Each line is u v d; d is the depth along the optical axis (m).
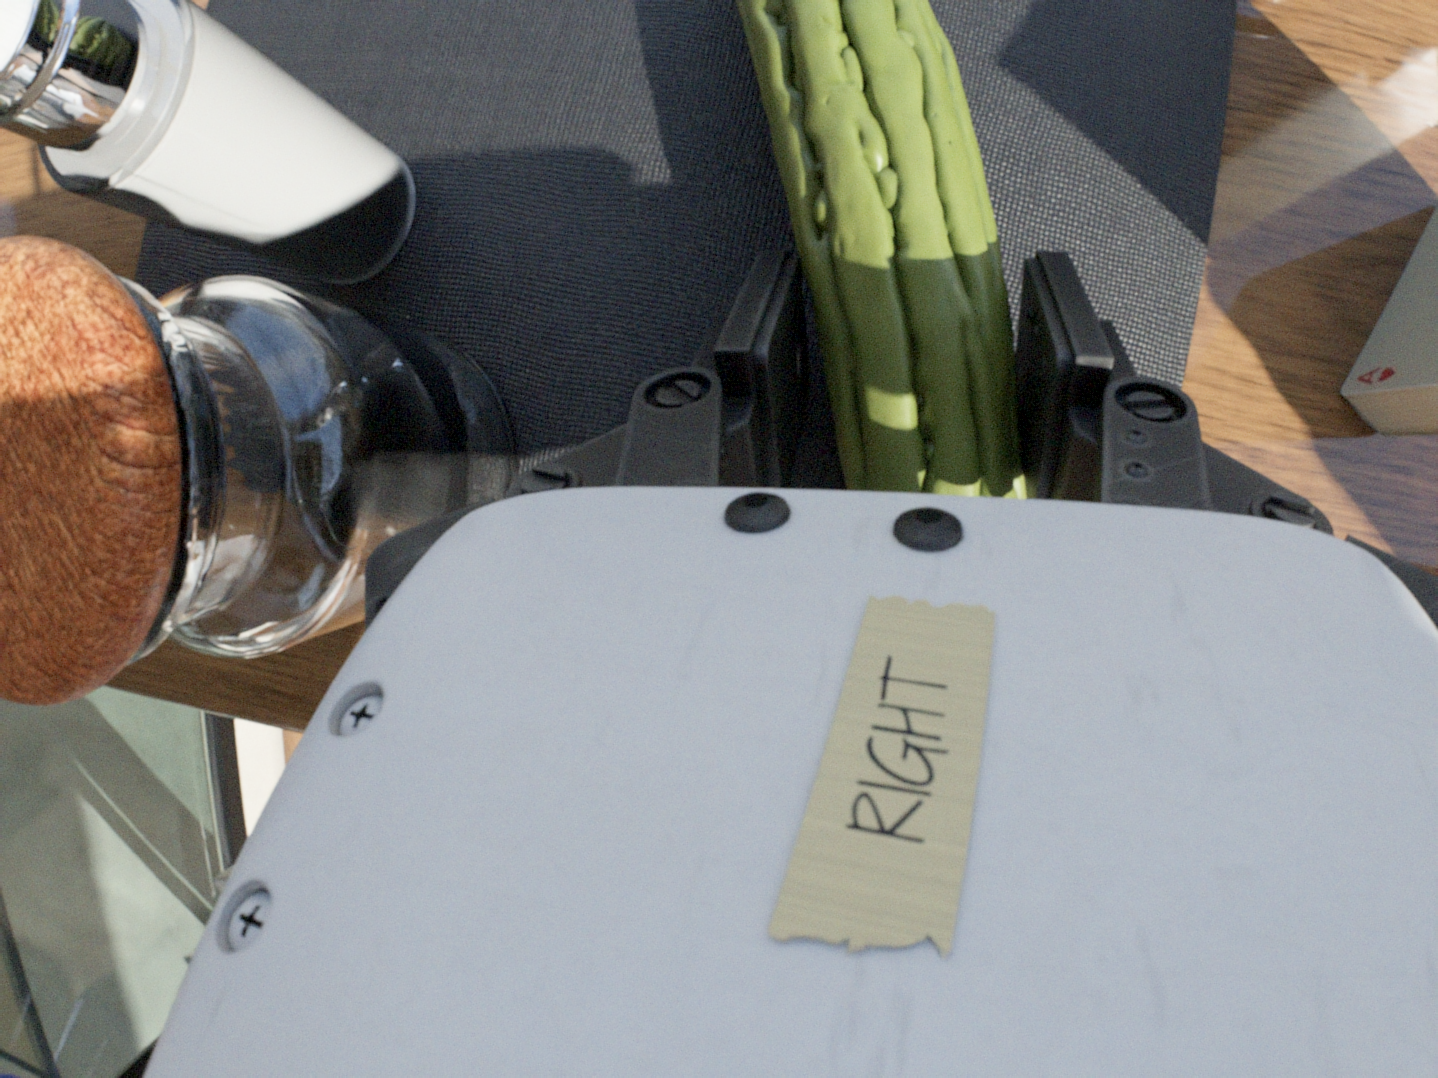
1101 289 0.139
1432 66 0.123
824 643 0.050
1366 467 0.138
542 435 0.153
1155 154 0.133
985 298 0.109
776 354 0.105
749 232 0.144
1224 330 0.139
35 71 0.063
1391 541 0.140
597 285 0.149
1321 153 0.130
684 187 0.144
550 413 0.153
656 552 0.061
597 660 0.052
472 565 0.064
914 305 0.108
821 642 0.050
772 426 0.106
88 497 0.056
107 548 0.057
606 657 0.052
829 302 0.117
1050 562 0.054
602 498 0.070
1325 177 0.131
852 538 0.059
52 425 0.056
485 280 0.151
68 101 0.069
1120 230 0.137
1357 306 0.134
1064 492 0.094
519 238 0.149
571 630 0.055
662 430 0.089
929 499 0.063
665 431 0.089
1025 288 0.114
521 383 0.153
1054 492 0.099
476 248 0.150
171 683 0.174
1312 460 0.140
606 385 0.151
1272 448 0.141
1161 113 0.132
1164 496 0.069
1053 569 0.053
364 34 0.146
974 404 0.112
